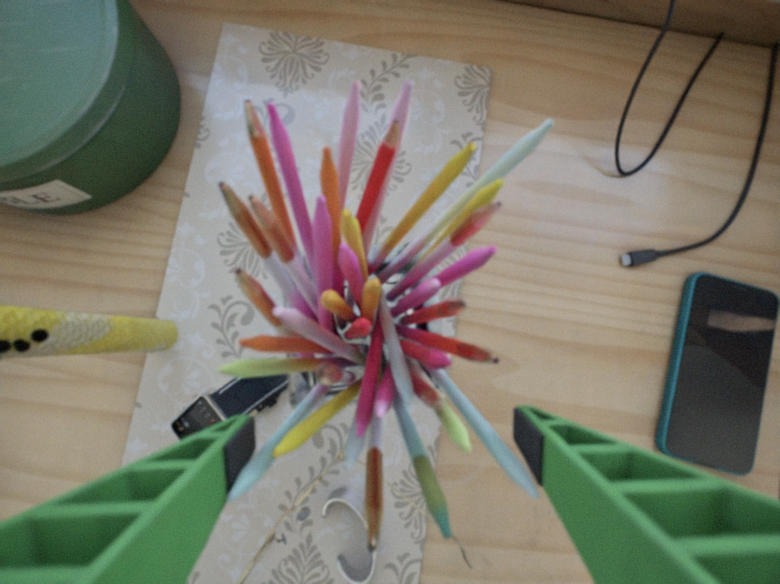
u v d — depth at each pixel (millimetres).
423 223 330
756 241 341
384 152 111
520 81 351
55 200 296
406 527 304
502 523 310
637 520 60
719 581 54
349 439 112
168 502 69
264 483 305
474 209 112
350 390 159
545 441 93
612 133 348
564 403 321
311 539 301
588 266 334
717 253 339
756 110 355
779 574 54
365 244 170
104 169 291
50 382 311
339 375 98
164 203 329
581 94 351
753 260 339
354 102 107
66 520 66
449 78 345
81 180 287
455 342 116
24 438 306
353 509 305
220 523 300
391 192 333
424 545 306
